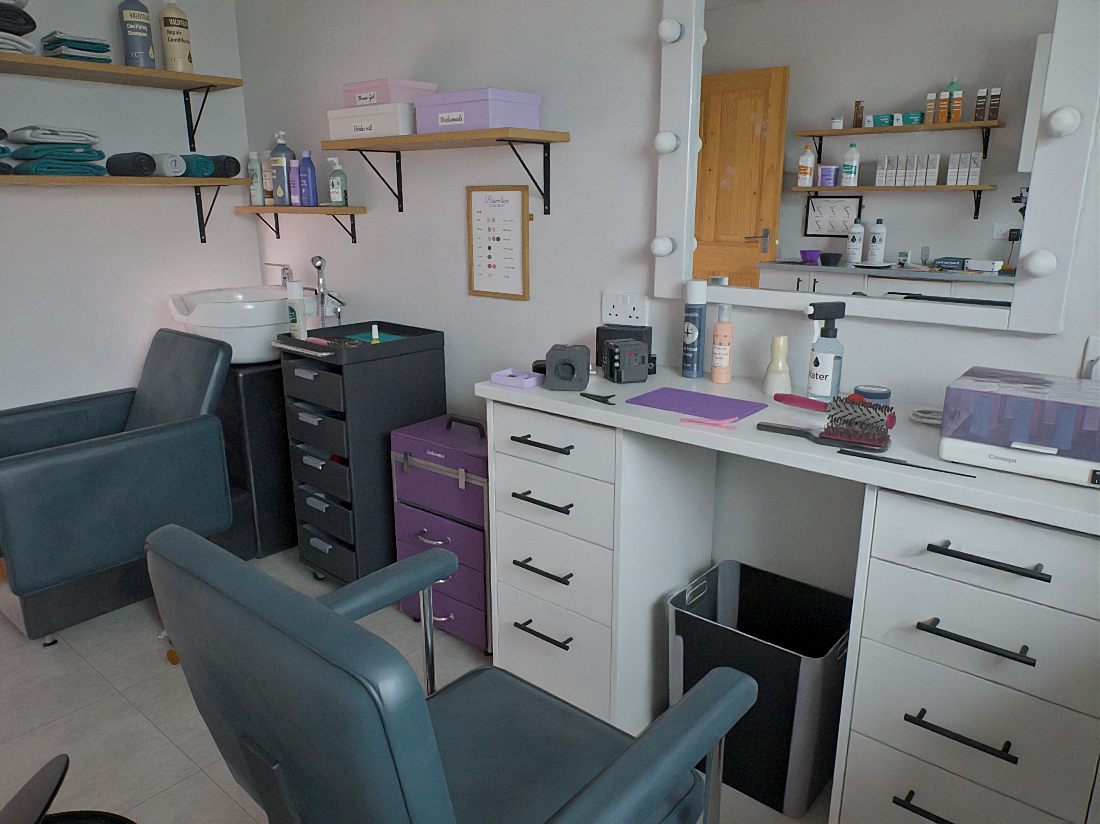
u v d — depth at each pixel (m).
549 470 1.801
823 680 1.576
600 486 1.711
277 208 2.853
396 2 2.428
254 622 0.729
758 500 1.960
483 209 2.356
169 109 2.879
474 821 1.037
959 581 1.264
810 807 1.695
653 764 0.837
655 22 1.878
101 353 2.842
